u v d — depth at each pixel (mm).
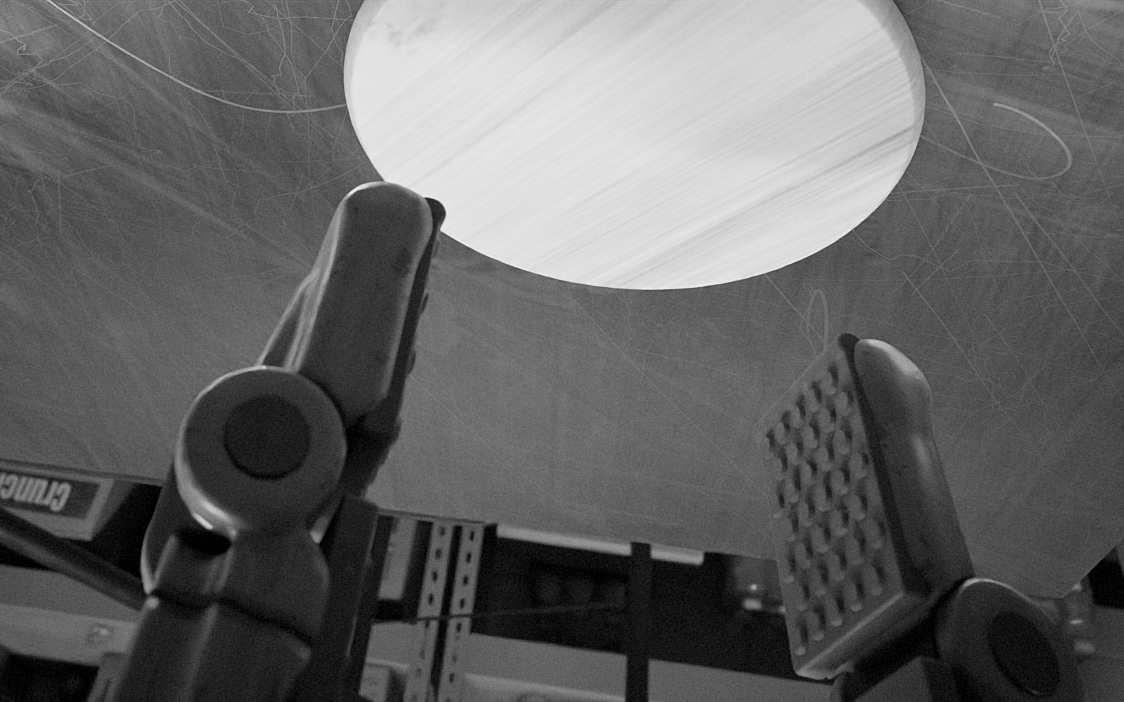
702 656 2172
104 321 271
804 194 183
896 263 210
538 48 168
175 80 201
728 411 259
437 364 263
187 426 97
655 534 316
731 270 202
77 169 226
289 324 117
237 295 253
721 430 266
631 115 175
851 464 126
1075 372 227
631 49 165
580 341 246
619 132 179
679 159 181
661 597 2258
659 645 2189
